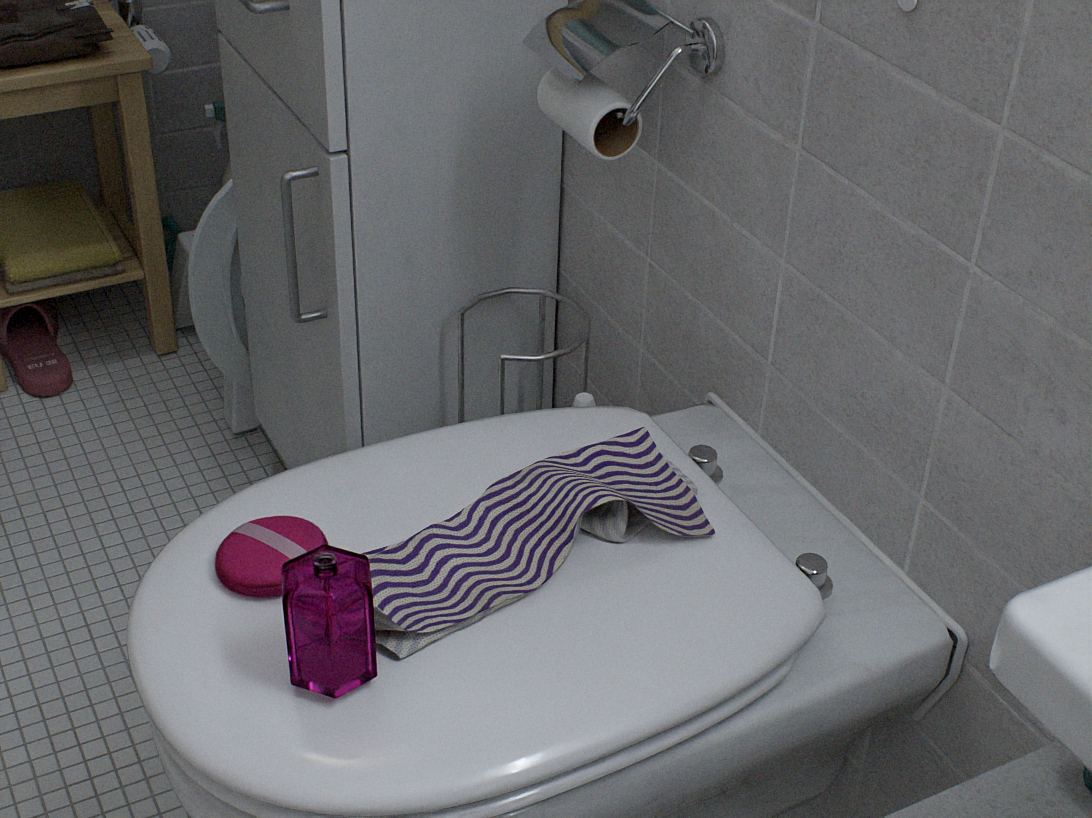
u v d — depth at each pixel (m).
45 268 2.004
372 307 1.504
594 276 1.526
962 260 1.020
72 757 1.541
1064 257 0.933
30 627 1.696
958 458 1.074
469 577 1.063
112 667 1.647
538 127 1.484
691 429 1.322
